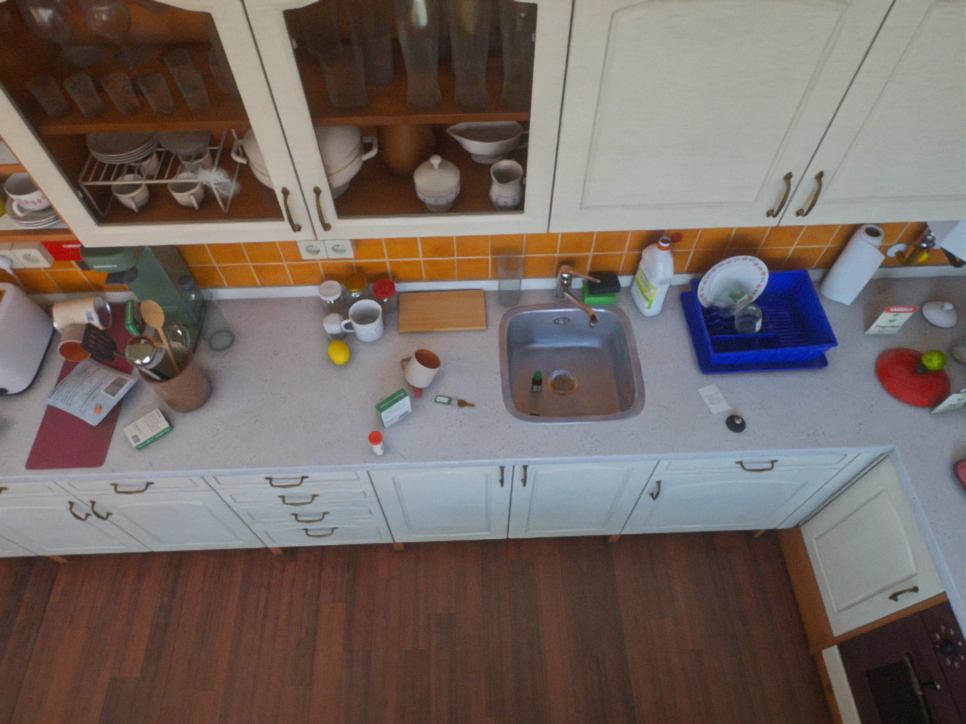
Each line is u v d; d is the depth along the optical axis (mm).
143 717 2129
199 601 2328
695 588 2339
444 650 2233
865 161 1262
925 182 1313
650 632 2259
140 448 1704
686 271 1980
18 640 2261
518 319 1958
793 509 2136
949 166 1280
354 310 1870
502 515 2089
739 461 1788
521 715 2123
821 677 2169
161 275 1719
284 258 1870
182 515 1991
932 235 1773
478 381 1815
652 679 2178
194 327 1898
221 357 1866
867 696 1880
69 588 2357
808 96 1140
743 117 1168
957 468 1636
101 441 1717
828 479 1925
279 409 1771
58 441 1718
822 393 1785
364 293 1984
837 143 1224
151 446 1713
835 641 2050
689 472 1845
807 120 1178
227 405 1779
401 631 2267
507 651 2229
